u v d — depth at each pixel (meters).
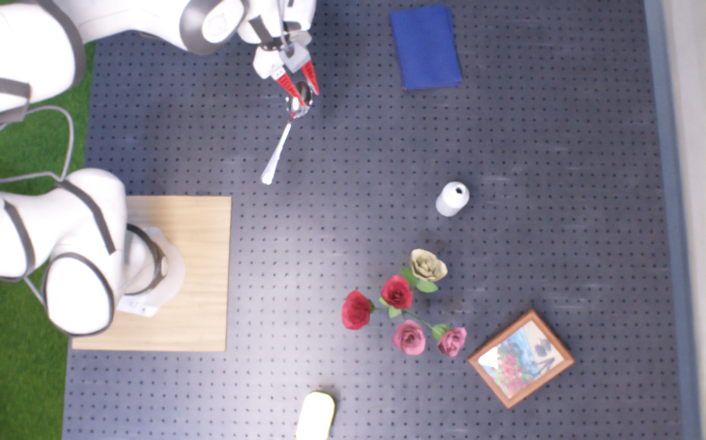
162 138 1.325
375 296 1.266
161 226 1.279
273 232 1.289
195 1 0.773
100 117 1.333
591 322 1.259
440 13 1.363
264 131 1.330
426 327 1.255
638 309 1.265
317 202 1.301
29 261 0.779
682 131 1.517
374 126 1.334
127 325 1.240
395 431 1.216
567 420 1.222
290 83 1.025
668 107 1.586
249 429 1.214
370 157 1.321
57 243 0.887
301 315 1.257
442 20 1.359
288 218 1.294
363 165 1.317
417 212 1.299
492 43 1.373
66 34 0.663
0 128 0.703
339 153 1.322
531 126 1.337
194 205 1.288
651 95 1.354
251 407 1.222
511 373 1.210
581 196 1.309
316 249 1.283
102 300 0.890
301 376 1.234
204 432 1.212
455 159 1.322
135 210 1.285
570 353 1.179
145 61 1.358
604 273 1.278
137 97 1.342
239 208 1.297
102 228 0.891
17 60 0.626
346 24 1.384
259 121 1.334
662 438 1.216
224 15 0.799
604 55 1.371
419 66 1.338
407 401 1.227
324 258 1.279
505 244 1.288
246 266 1.275
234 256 1.278
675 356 1.247
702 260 1.412
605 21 1.387
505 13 1.388
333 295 1.265
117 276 0.919
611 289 1.280
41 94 0.673
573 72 1.362
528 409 1.226
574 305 1.265
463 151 1.325
